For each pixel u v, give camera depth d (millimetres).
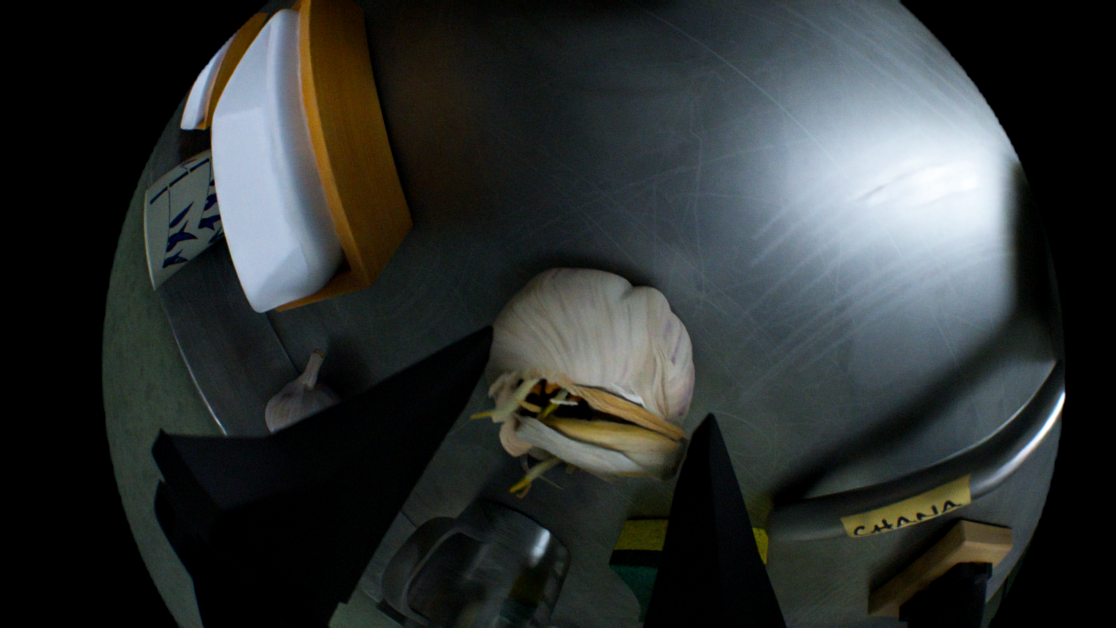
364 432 60
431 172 111
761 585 56
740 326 103
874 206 69
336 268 95
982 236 53
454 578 170
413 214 124
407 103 98
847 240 77
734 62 64
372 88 92
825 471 118
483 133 97
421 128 102
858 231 74
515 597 174
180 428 158
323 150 76
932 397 85
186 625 75
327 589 59
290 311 206
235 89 63
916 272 71
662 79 73
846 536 99
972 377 73
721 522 66
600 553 210
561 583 209
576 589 263
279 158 67
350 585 71
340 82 75
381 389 68
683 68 69
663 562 83
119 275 78
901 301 77
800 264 86
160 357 144
